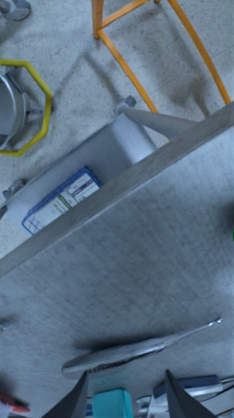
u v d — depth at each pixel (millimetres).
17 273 142
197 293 174
